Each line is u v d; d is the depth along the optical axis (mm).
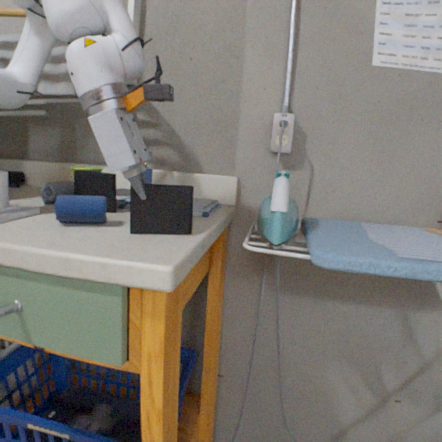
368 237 674
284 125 850
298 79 900
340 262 534
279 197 642
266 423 1116
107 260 433
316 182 940
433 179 881
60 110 1045
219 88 942
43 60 636
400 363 991
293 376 1064
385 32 834
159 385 488
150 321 470
